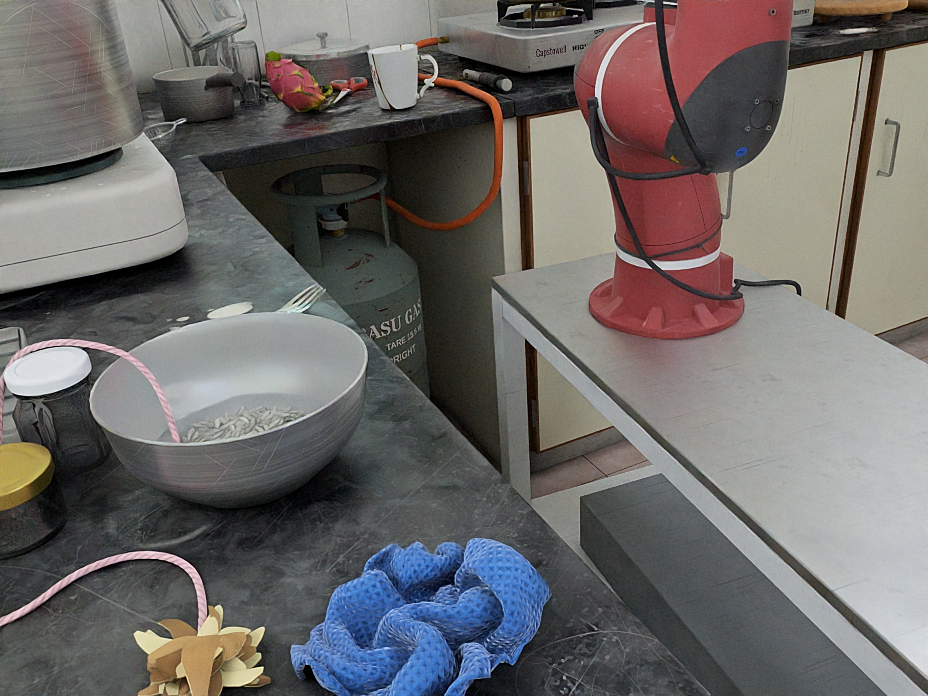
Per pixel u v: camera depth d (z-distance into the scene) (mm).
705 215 1115
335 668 408
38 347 587
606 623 453
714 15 818
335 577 496
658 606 1204
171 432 590
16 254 854
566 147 1673
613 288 1218
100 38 865
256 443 498
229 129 1508
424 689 392
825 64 1886
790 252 2063
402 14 2043
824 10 2044
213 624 446
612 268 1359
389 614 427
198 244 1003
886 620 697
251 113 1612
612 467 1996
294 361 648
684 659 1165
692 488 913
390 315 1723
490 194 1620
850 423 943
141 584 502
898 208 2175
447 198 1902
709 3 817
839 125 1975
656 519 1328
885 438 915
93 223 874
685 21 845
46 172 889
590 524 1371
